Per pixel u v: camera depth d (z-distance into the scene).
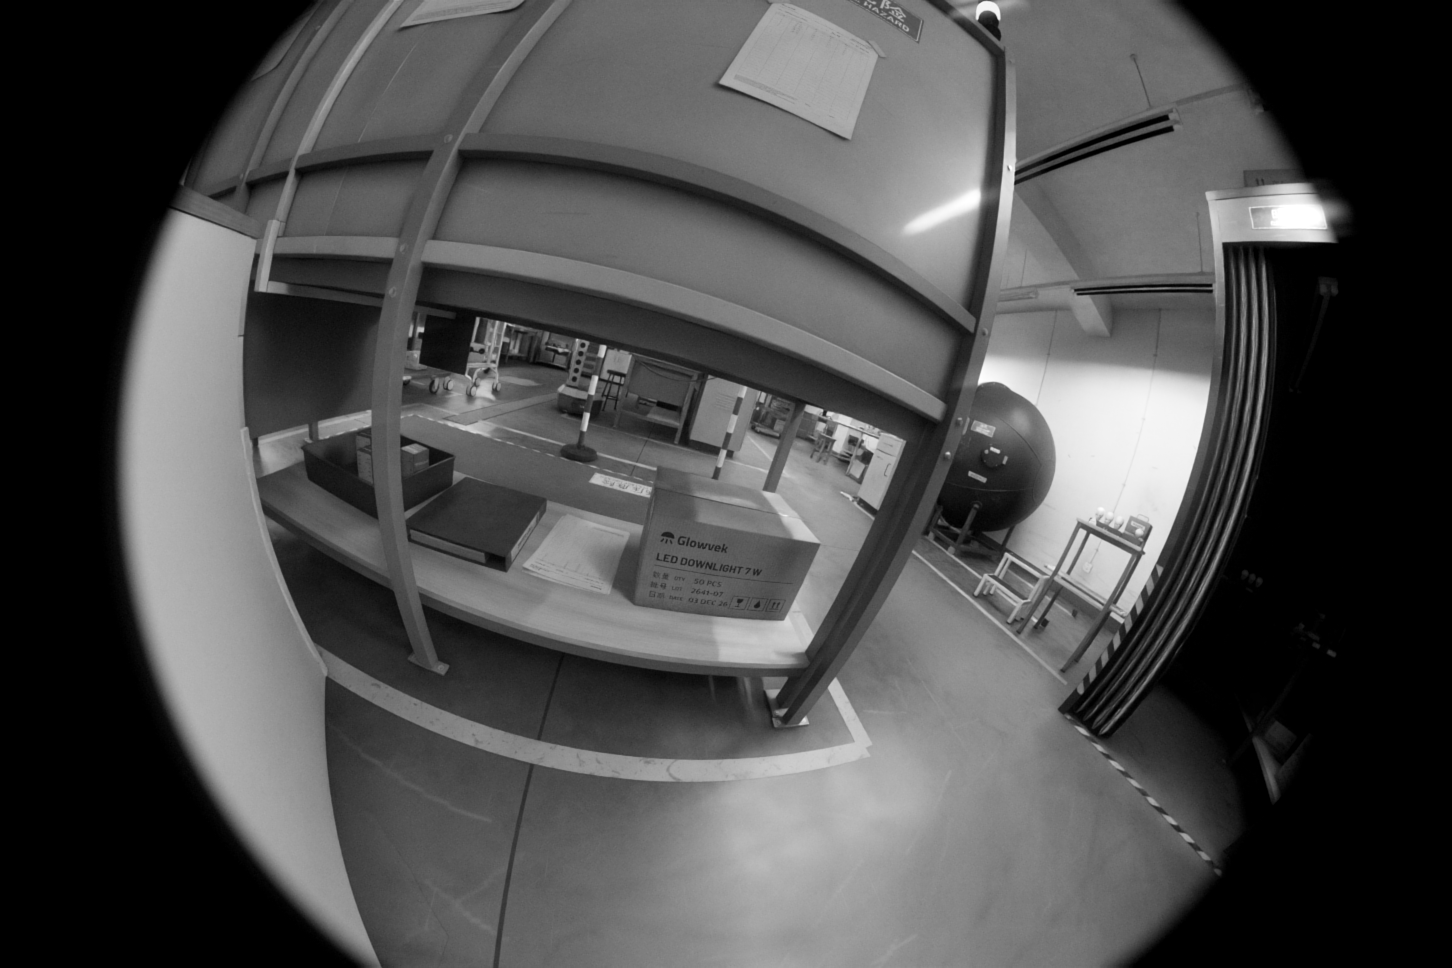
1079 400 2.268
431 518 0.500
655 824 0.314
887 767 0.510
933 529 2.642
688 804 0.369
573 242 0.291
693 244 0.324
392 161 0.160
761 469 3.234
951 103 0.291
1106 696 0.551
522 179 0.243
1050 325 2.645
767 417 7.790
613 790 0.351
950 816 0.362
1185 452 1.119
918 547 2.333
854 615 0.538
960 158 0.332
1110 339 1.878
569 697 0.502
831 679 0.569
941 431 0.455
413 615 0.339
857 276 0.373
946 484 2.461
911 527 0.480
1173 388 1.234
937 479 0.463
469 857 0.134
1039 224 1.366
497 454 1.429
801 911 0.195
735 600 0.679
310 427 0.615
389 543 0.300
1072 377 2.362
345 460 0.486
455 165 0.197
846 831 0.350
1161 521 1.273
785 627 0.716
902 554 0.494
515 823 0.221
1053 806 0.310
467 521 0.560
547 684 0.506
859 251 0.340
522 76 0.176
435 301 0.281
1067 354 2.425
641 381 2.944
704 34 0.206
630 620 0.577
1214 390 0.354
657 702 0.581
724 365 0.403
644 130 0.257
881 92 0.277
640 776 0.396
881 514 0.554
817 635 0.624
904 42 0.234
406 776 0.179
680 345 0.384
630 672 0.636
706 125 0.270
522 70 0.171
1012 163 0.319
